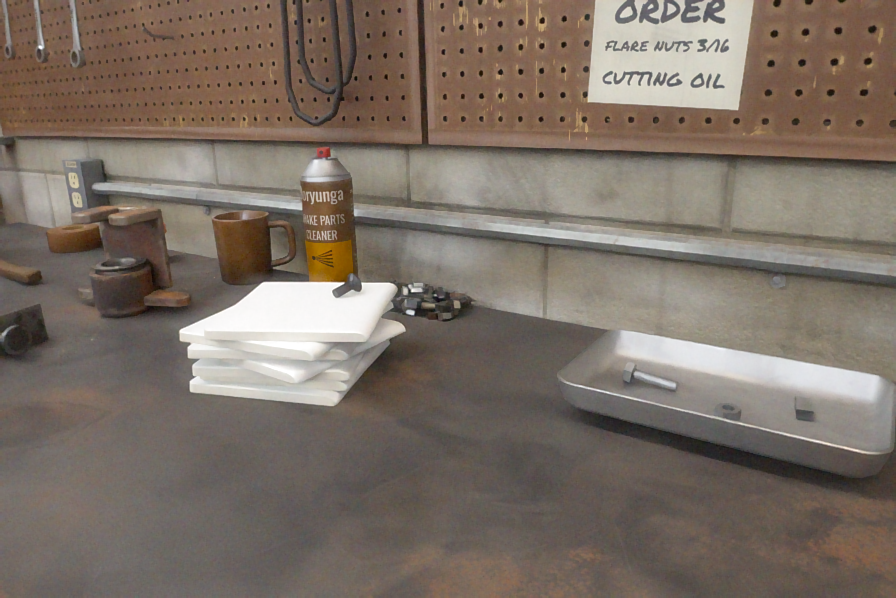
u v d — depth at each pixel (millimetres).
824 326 639
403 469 483
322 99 892
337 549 400
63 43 1216
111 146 1258
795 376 555
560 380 534
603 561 383
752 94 598
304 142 966
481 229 804
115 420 567
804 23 560
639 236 702
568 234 742
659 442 509
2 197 1591
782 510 422
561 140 715
